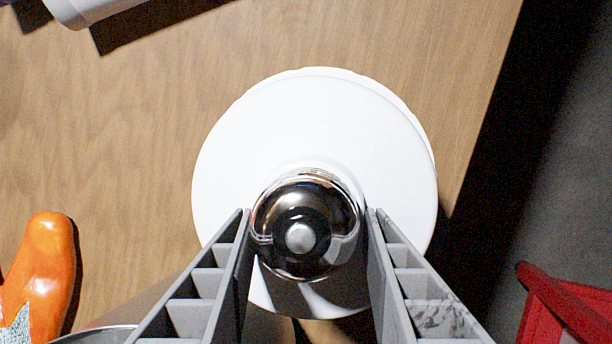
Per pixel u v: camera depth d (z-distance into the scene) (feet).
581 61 3.745
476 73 0.954
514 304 3.990
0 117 1.024
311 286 0.552
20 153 1.030
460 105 0.962
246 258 0.429
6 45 1.006
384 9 0.951
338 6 0.956
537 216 3.899
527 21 3.737
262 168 0.530
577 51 3.739
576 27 3.720
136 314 0.652
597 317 2.835
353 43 0.962
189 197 1.018
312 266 0.408
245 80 0.983
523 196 3.888
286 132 0.531
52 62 1.004
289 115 0.534
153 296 0.746
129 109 1.005
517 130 3.833
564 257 3.922
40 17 0.995
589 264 3.916
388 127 0.536
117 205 1.029
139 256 1.039
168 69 0.990
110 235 1.038
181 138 1.005
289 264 0.409
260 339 0.725
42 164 1.030
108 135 1.014
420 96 0.965
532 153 3.846
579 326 2.864
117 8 0.900
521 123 3.825
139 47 0.989
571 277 3.936
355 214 0.421
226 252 0.415
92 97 1.007
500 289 3.984
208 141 0.557
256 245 0.415
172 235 1.029
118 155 1.017
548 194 3.874
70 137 1.019
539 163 3.851
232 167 0.543
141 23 0.983
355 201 0.479
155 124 1.005
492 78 0.953
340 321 1.028
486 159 3.873
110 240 1.039
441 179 0.981
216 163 0.551
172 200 1.021
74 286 1.056
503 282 3.976
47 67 1.005
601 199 3.852
